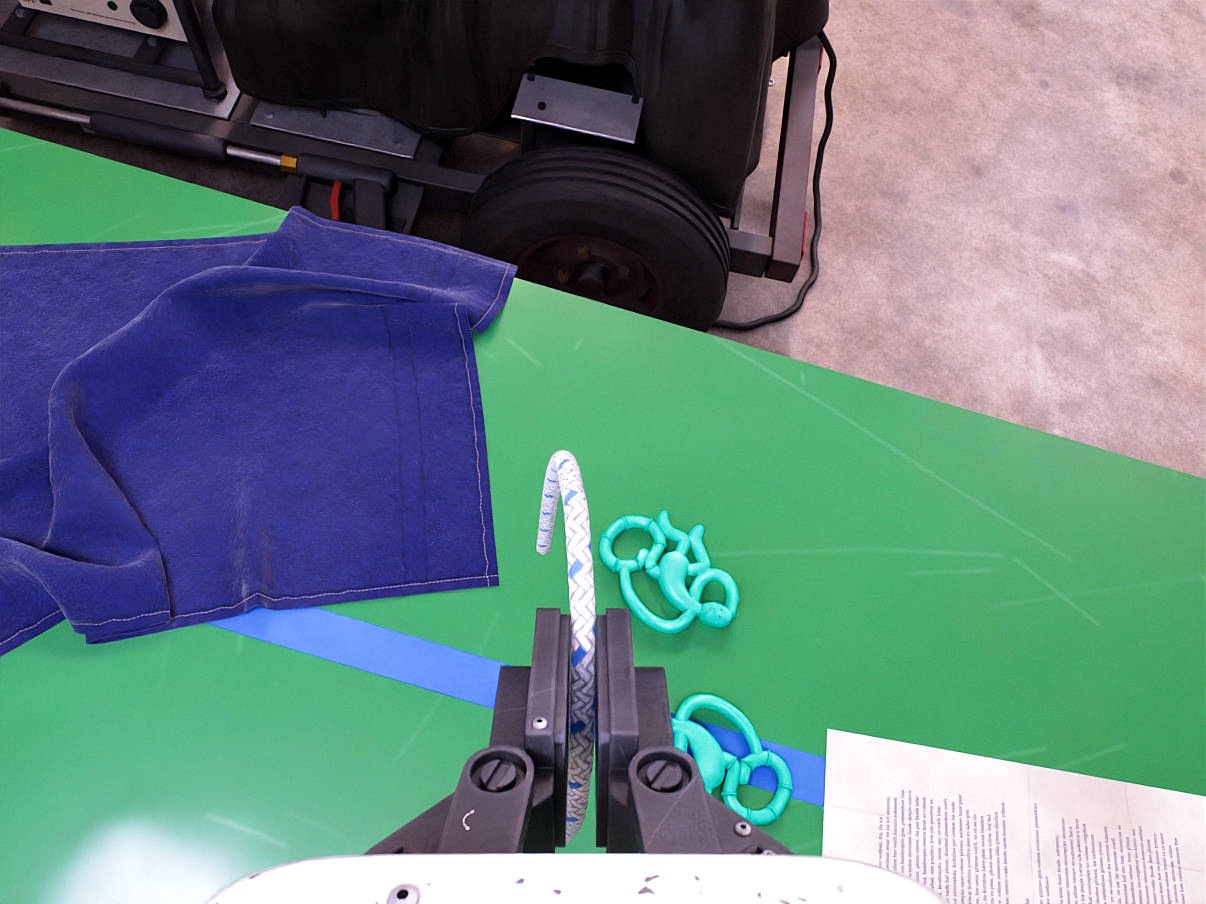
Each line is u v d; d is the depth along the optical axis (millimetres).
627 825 148
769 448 719
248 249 742
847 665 648
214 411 676
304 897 107
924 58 2033
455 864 112
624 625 178
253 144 1375
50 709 575
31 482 632
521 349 733
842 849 593
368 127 1411
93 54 1369
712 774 589
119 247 729
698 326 1416
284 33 1220
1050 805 621
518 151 1772
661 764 148
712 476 702
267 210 764
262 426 675
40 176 752
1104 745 645
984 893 591
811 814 600
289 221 738
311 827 562
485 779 144
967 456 738
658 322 760
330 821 565
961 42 2072
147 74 1378
